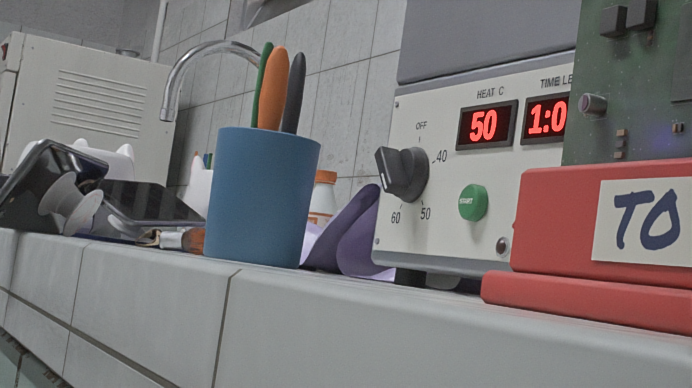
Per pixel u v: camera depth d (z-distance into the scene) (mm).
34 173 634
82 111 2317
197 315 301
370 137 1605
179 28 2759
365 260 857
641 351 136
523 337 158
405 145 686
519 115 572
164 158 2406
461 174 616
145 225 827
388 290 271
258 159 749
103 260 421
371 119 1613
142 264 365
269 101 772
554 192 269
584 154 295
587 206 254
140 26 3199
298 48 1946
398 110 704
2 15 3297
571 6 548
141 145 2381
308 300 232
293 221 761
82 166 701
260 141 750
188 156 2483
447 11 668
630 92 280
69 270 480
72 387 446
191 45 2624
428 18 690
